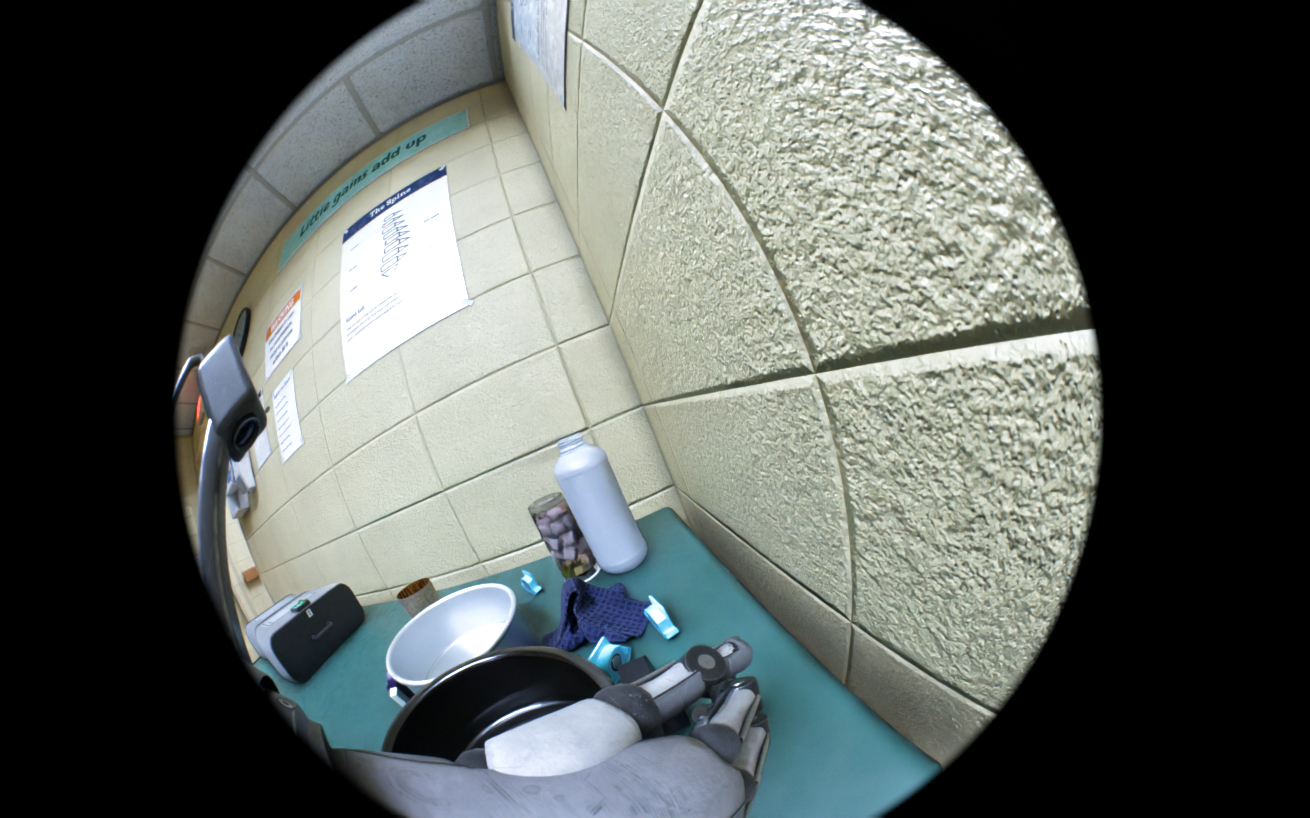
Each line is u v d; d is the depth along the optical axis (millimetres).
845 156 56
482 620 336
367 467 540
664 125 132
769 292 141
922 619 75
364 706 105
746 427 234
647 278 306
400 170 520
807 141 65
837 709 87
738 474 286
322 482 499
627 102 144
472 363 598
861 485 122
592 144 251
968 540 54
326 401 508
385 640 293
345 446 524
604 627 264
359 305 525
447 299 580
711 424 308
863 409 109
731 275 167
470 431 598
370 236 517
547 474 628
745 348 190
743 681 64
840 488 141
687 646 220
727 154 108
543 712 165
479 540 597
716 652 68
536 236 619
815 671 131
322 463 501
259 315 374
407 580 553
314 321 484
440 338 582
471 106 550
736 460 279
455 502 589
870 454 111
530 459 622
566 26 96
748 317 171
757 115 74
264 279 359
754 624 213
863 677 125
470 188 580
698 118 105
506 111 581
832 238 86
